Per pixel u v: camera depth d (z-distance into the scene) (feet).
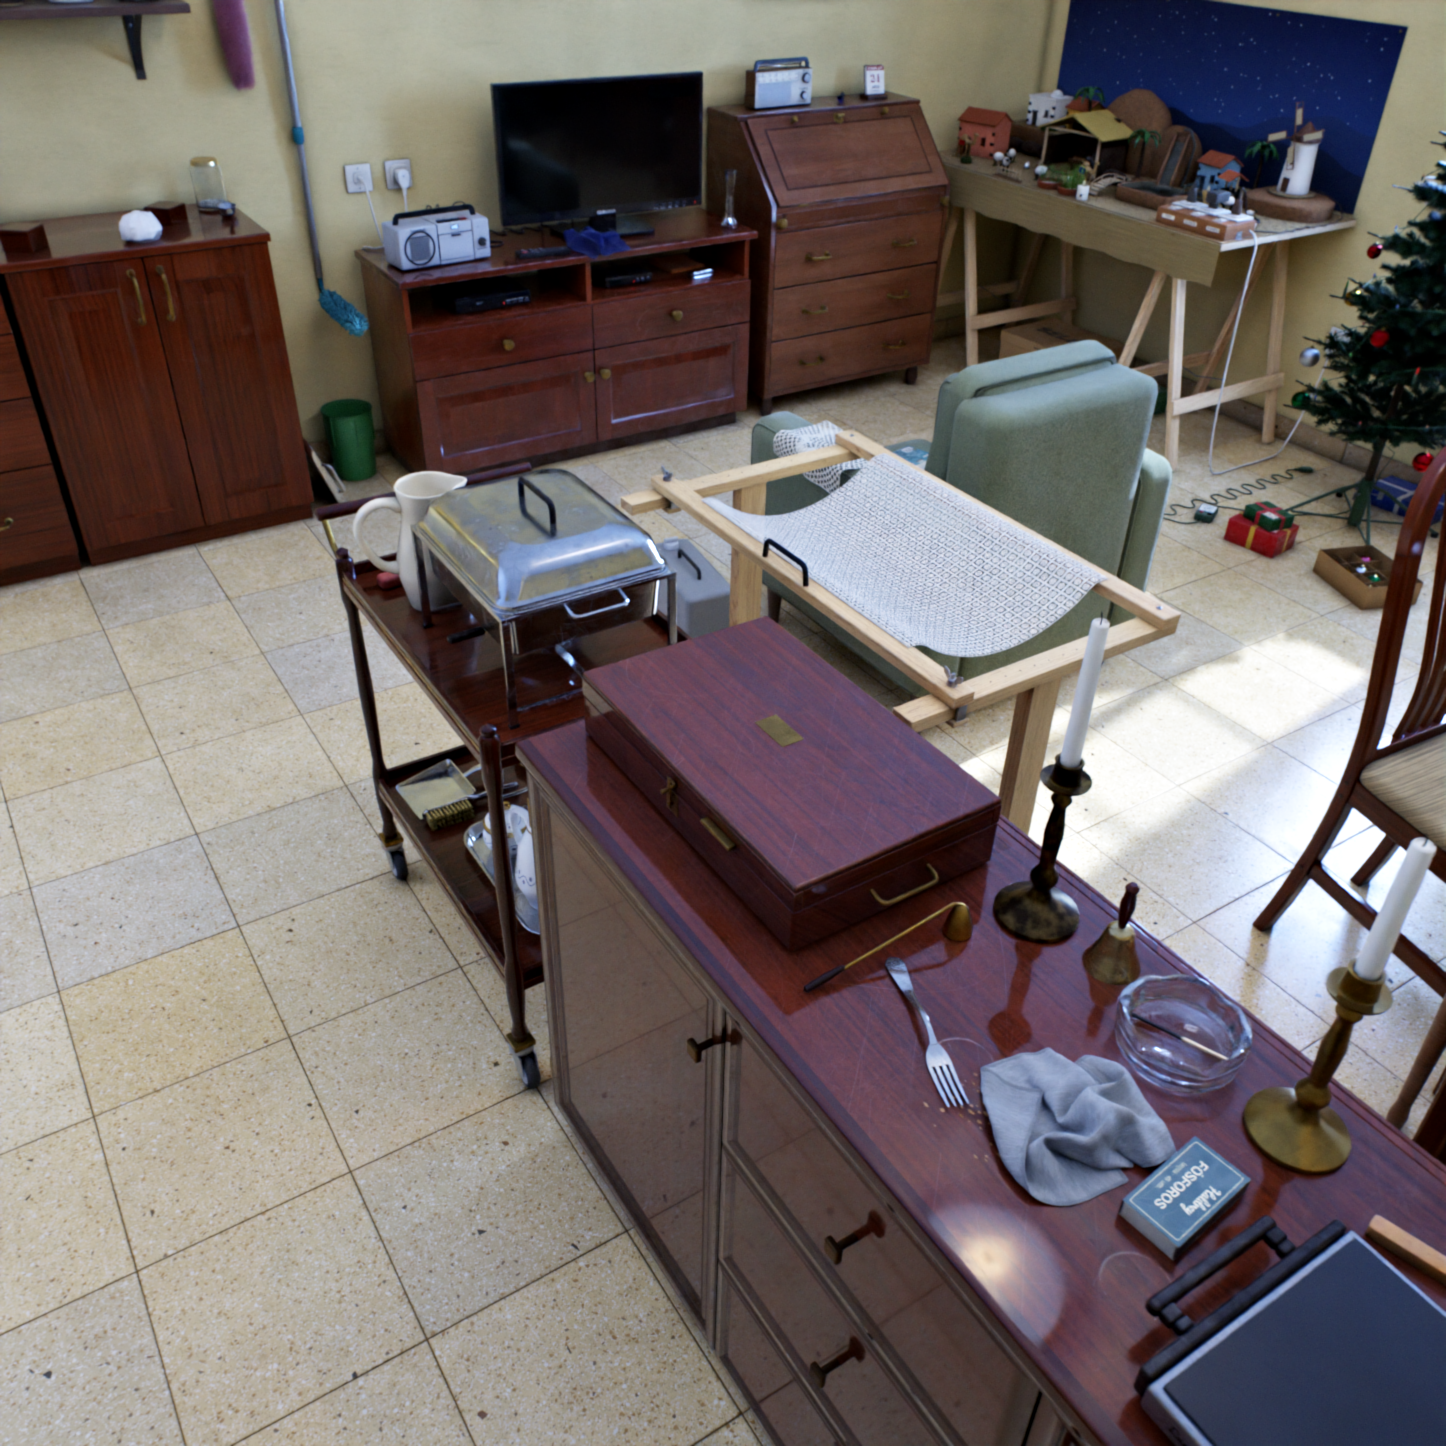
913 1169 3.759
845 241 14.901
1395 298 12.369
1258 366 15.543
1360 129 13.639
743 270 14.434
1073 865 8.959
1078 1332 3.359
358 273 13.430
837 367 15.788
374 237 13.334
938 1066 4.064
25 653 10.895
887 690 10.743
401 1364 5.943
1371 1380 3.127
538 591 5.937
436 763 8.471
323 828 9.095
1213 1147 3.847
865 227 14.957
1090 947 4.466
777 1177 4.545
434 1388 5.855
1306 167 13.713
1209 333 15.992
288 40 11.995
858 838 4.498
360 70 12.462
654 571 6.222
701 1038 4.820
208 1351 5.971
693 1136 5.228
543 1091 7.247
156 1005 7.702
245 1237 6.456
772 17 14.526
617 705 5.147
